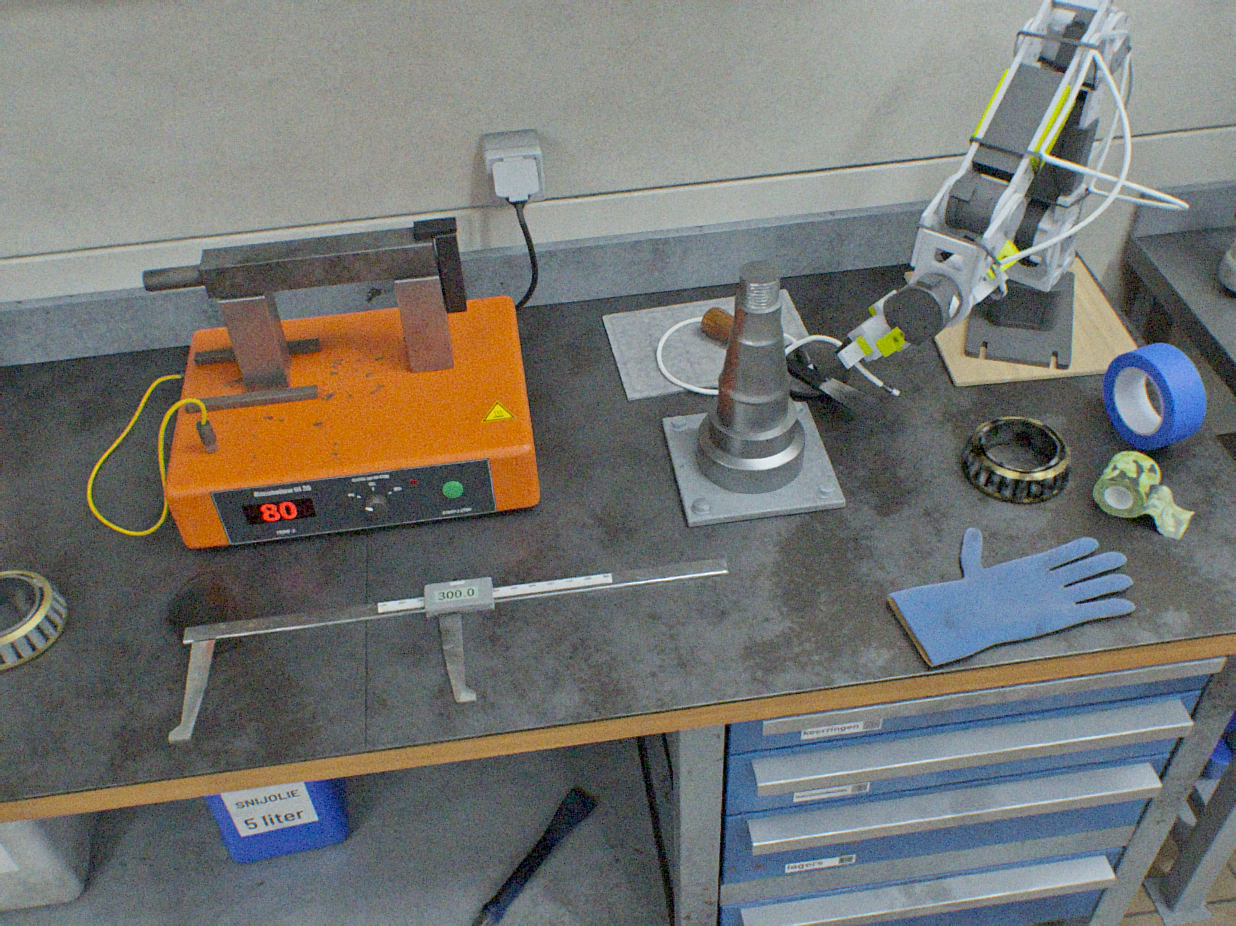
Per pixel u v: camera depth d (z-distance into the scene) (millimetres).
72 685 1253
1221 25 1561
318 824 1855
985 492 1396
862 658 1234
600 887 1840
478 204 1597
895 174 1650
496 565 1347
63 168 1487
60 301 1595
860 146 1613
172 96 1443
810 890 1608
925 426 1481
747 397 1326
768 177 1631
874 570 1318
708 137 1574
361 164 1536
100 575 1363
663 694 1213
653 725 1223
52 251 1563
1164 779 1525
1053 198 1445
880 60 1532
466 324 1495
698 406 1526
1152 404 1492
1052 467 1377
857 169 1638
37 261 1570
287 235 1591
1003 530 1352
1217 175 1721
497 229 1627
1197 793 1919
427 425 1362
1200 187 1711
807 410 1494
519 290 1672
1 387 1615
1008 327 1584
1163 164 1696
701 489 1402
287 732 1200
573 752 2014
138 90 1433
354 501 1346
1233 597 1270
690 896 1571
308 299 1637
